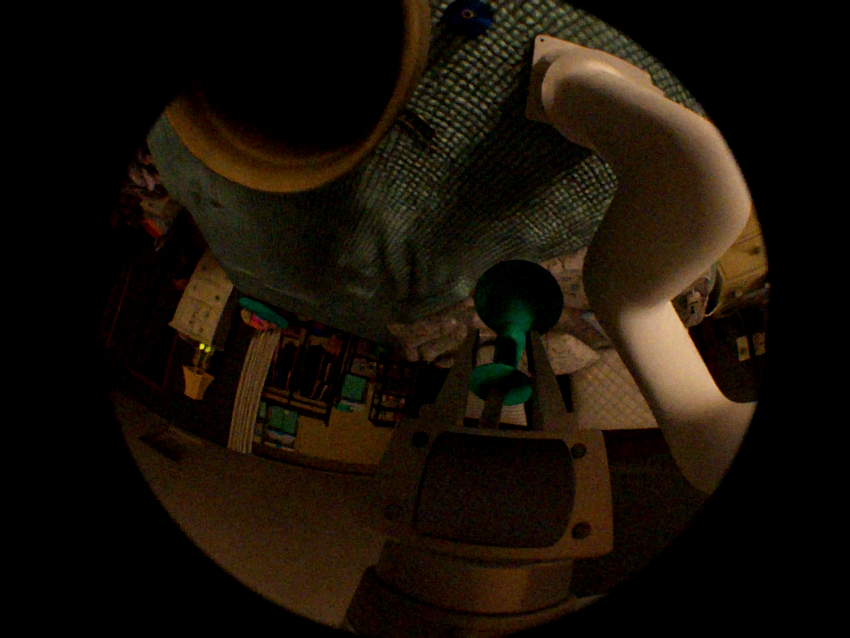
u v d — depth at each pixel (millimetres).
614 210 98
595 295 140
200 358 1407
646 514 422
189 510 441
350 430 3259
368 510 52
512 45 124
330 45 125
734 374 339
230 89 86
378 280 743
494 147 275
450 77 184
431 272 601
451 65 166
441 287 689
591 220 341
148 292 1354
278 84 130
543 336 769
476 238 482
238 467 1439
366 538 1173
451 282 656
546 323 228
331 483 2085
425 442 73
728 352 401
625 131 66
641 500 495
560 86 122
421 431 79
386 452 72
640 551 293
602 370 840
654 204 64
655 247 75
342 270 719
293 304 1157
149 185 255
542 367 118
